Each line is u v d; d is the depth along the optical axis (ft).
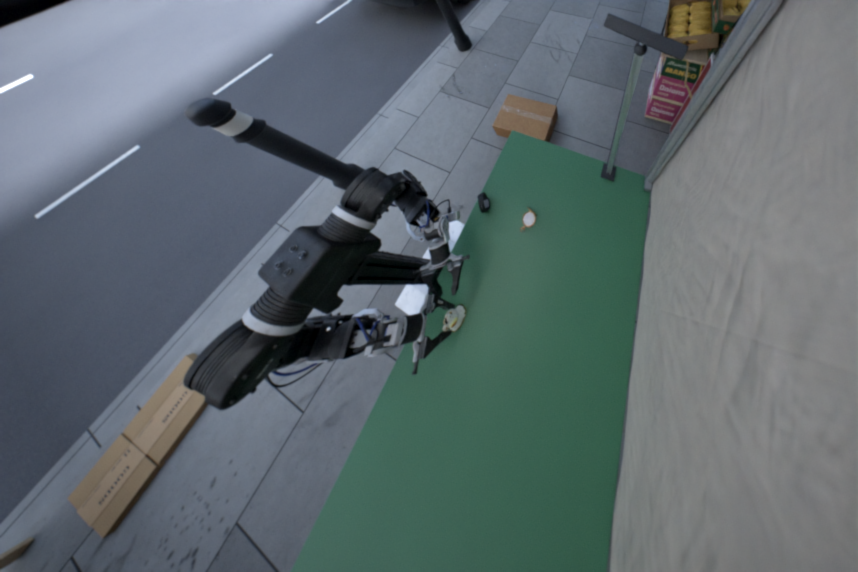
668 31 5.123
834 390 0.590
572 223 3.022
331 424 3.791
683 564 0.968
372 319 2.152
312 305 1.651
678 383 1.344
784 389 0.720
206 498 3.436
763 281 0.894
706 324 1.208
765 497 0.697
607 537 1.793
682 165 2.161
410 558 1.770
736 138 1.340
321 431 3.754
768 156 1.018
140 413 3.857
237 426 3.811
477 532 1.822
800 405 0.663
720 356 1.047
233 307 4.674
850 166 0.662
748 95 1.301
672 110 6.230
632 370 2.236
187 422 3.787
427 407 2.187
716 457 0.926
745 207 1.088
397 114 7.183
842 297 0.616
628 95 1.966
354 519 1.871
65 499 3.470
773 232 0.894
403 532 1.832
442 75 8.040
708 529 0.873
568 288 2.649
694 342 1.285
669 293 1.783
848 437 0.543
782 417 0.706
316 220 5.541
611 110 7.018
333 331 1.959
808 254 0.736
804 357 0.681
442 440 2.077
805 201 0.783
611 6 9.981
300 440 3.710
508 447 2.044
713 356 1.096
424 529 1.836
